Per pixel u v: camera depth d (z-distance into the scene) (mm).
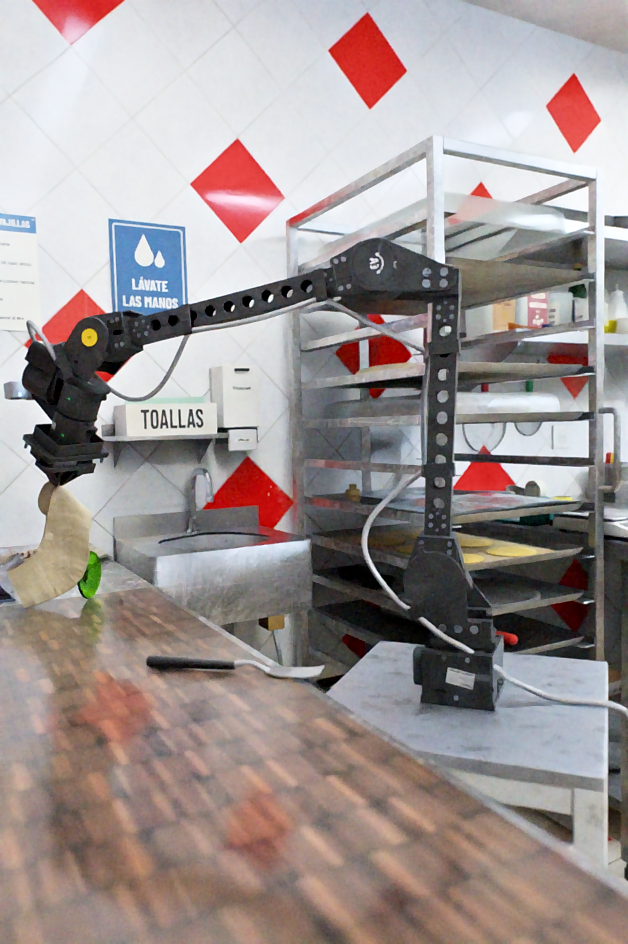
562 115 2514
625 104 2661
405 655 1080
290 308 922
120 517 1837
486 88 2350
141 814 494
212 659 783
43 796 522
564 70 2509
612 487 1634
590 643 1701
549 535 1902
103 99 1784
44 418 1753
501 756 747
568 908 388
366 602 2028
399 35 2183
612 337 2220
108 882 420
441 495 902
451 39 2275
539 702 887
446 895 401
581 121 2559
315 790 520
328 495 2036
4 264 1691
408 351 2252
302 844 453
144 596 1142
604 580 2725
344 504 1820
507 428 2460
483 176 2361
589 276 1647
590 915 382
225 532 1987
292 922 382
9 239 1694
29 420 1737
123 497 1852
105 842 461
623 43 2574
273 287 937
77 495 1798
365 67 2132
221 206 1941
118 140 1805
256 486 2027
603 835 702
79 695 720
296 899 401
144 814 494
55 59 1728
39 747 603
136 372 1853
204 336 1935
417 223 1509
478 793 512
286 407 2060
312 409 2101
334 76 2085
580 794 708
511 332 2050
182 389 1914
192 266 1911
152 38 1834
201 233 1918
